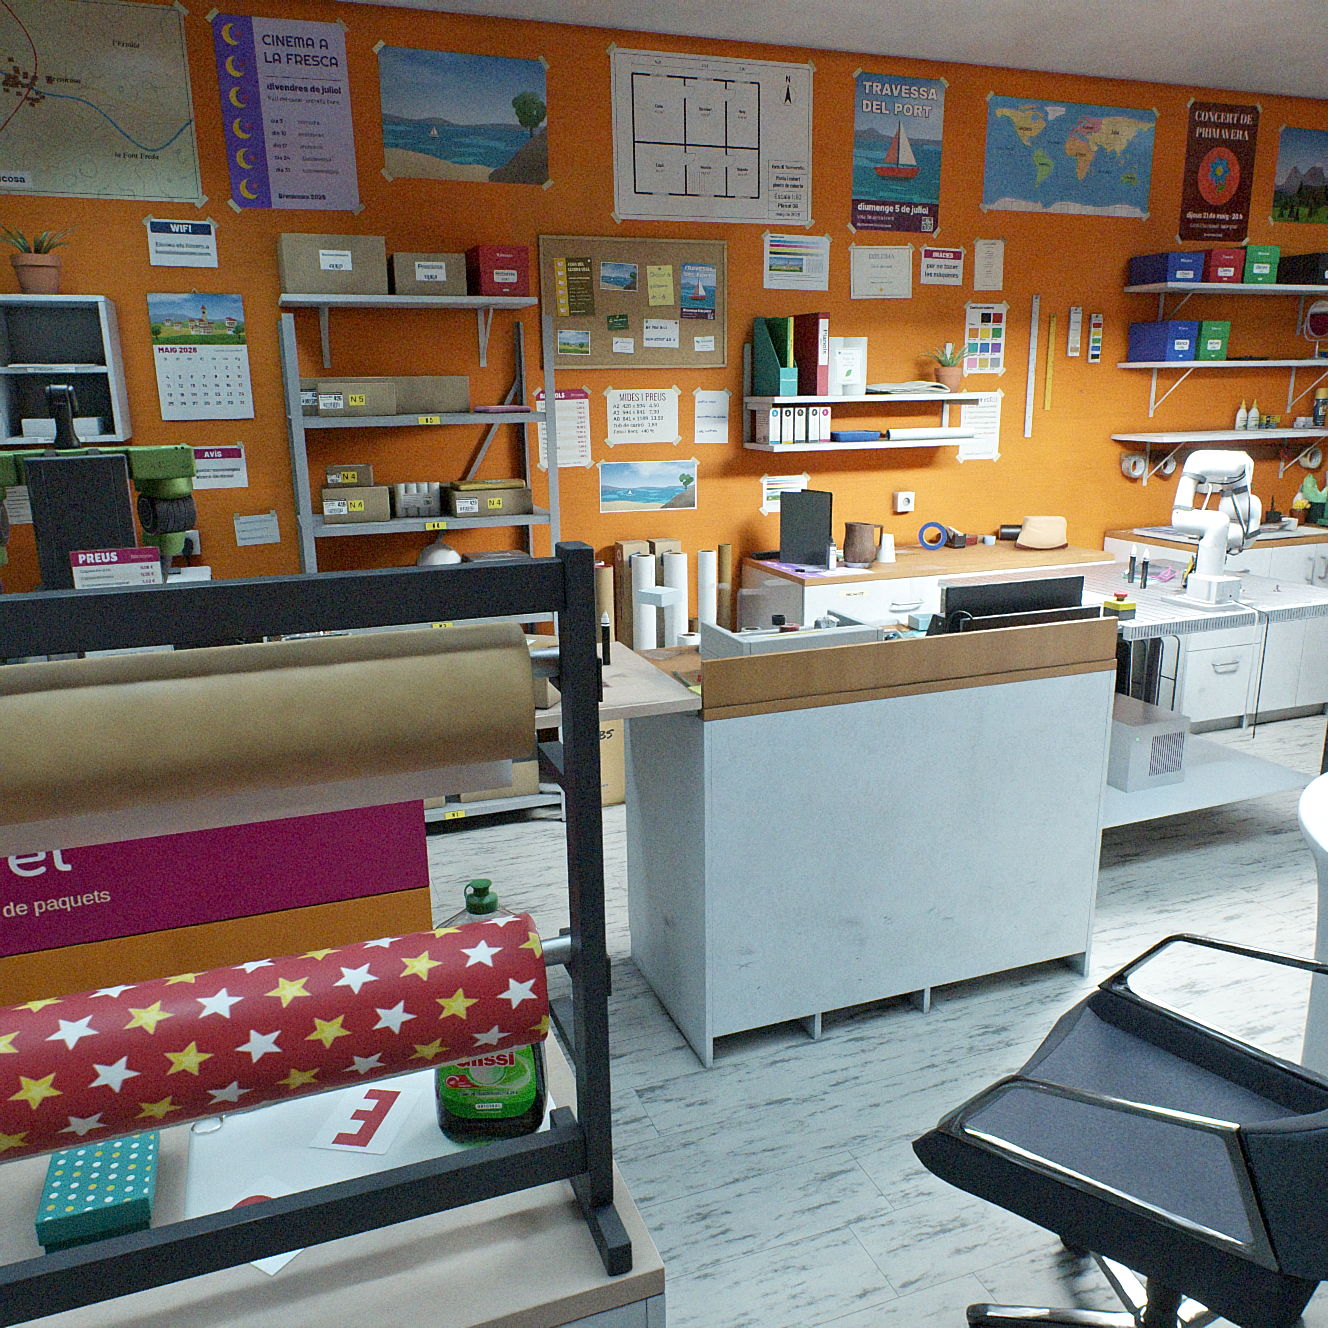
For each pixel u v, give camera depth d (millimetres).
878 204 4601
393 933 2355
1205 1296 1524
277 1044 846
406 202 3964
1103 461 5311
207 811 881
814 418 4499
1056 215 4913
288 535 4081
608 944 3323
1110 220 5017
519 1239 988
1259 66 4707
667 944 2908
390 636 843
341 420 3635
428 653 834
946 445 4984
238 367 3888
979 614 2869
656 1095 2619
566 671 873
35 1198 1046
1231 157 5169
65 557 2694
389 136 3894
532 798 4192
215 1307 919
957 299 4834
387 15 3807
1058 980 3093
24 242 3371
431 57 3884
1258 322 5450
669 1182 2335
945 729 2742
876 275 4672
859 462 4848
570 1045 994
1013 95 4706
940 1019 2913
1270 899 3550
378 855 2303
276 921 2259
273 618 779
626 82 4135
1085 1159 1738
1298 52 4507
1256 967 3146
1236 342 5431
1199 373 5394
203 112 3682
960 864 2858
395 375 4085
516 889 3690
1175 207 5125
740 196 4387
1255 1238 1445
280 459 4012
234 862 2201
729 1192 2304
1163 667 5127
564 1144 965
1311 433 5300
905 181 4620
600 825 898
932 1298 2032
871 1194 2293
